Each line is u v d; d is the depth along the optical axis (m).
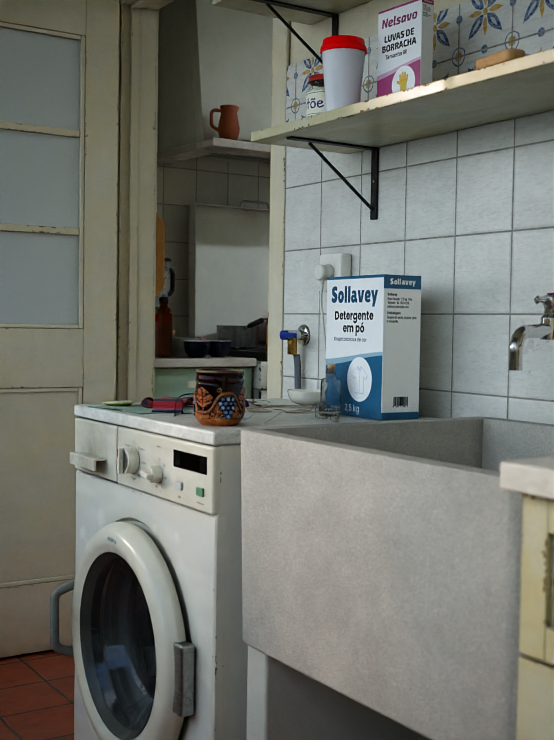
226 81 3.940
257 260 4.380
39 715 2.710
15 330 3.118
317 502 1.463
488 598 1.182
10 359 3.113
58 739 2.557
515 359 1.681
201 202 4.302
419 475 1.277
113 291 3.283
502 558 1.162
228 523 1.714
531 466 1.034
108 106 3.247
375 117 1.880
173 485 1.812
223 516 1.708
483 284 1.945
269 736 1.643
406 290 1.935
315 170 2.399
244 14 4.014
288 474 1.523
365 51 1.990
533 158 1.838
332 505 1.432
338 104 1.982
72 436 3.237
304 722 1.679
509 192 1.887
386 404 1.925
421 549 1.278
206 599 1.728
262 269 4.395
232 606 1.725
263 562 1.588
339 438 1.729
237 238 4.325
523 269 1.860
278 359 2.538
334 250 2.340
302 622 1.502
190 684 1.751
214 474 1.696
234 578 1.725
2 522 3.128
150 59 3.366
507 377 1.895
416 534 1.285
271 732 1.645
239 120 3.956
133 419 1.946
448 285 2.025
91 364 3.254
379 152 2.201
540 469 1.023
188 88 3.954
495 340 1.920
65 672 3.044
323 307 2.377
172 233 4.237
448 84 1.650
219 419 1.768
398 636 1.320
